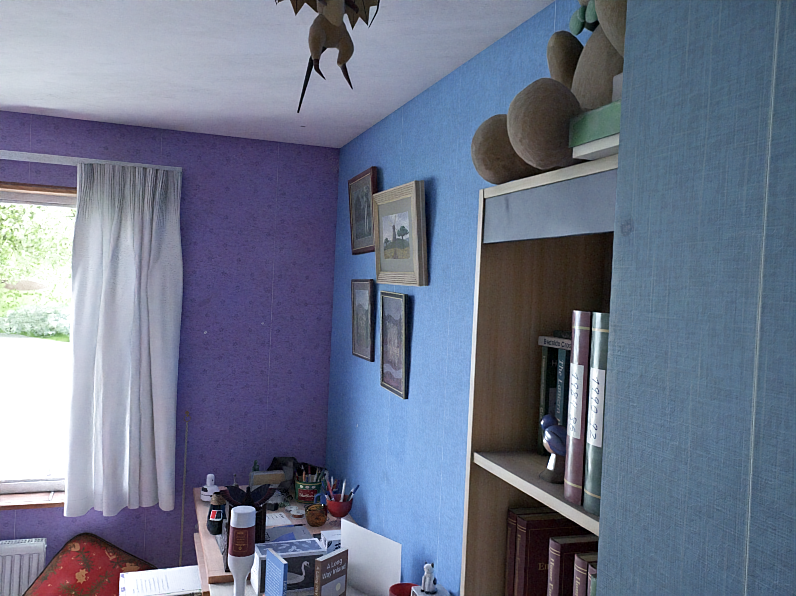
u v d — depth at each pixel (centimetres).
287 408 351.2
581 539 118.8
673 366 44.1
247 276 343.1
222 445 342.0
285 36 196.5
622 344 48.9
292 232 349.2
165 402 318.4
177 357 323.2
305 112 283.4
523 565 126.1
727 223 40.4
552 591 116.3
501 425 131.9
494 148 118.4
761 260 38.1
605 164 94.5
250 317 344.2
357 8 140.4
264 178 344.2
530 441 133.9
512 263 131.6
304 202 350.6
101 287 312.1
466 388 201.5
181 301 325.5
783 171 37.0
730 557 39.4
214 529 273.1
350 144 335.6
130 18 189.1
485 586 131.9
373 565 231.6
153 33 199.8
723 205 40.8
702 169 42.5
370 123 297.2
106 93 269.6
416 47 200.3
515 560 128.5
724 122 41.0
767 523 37.2
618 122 86.2
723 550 39.9
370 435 287.2
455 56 206.4
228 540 241.0
